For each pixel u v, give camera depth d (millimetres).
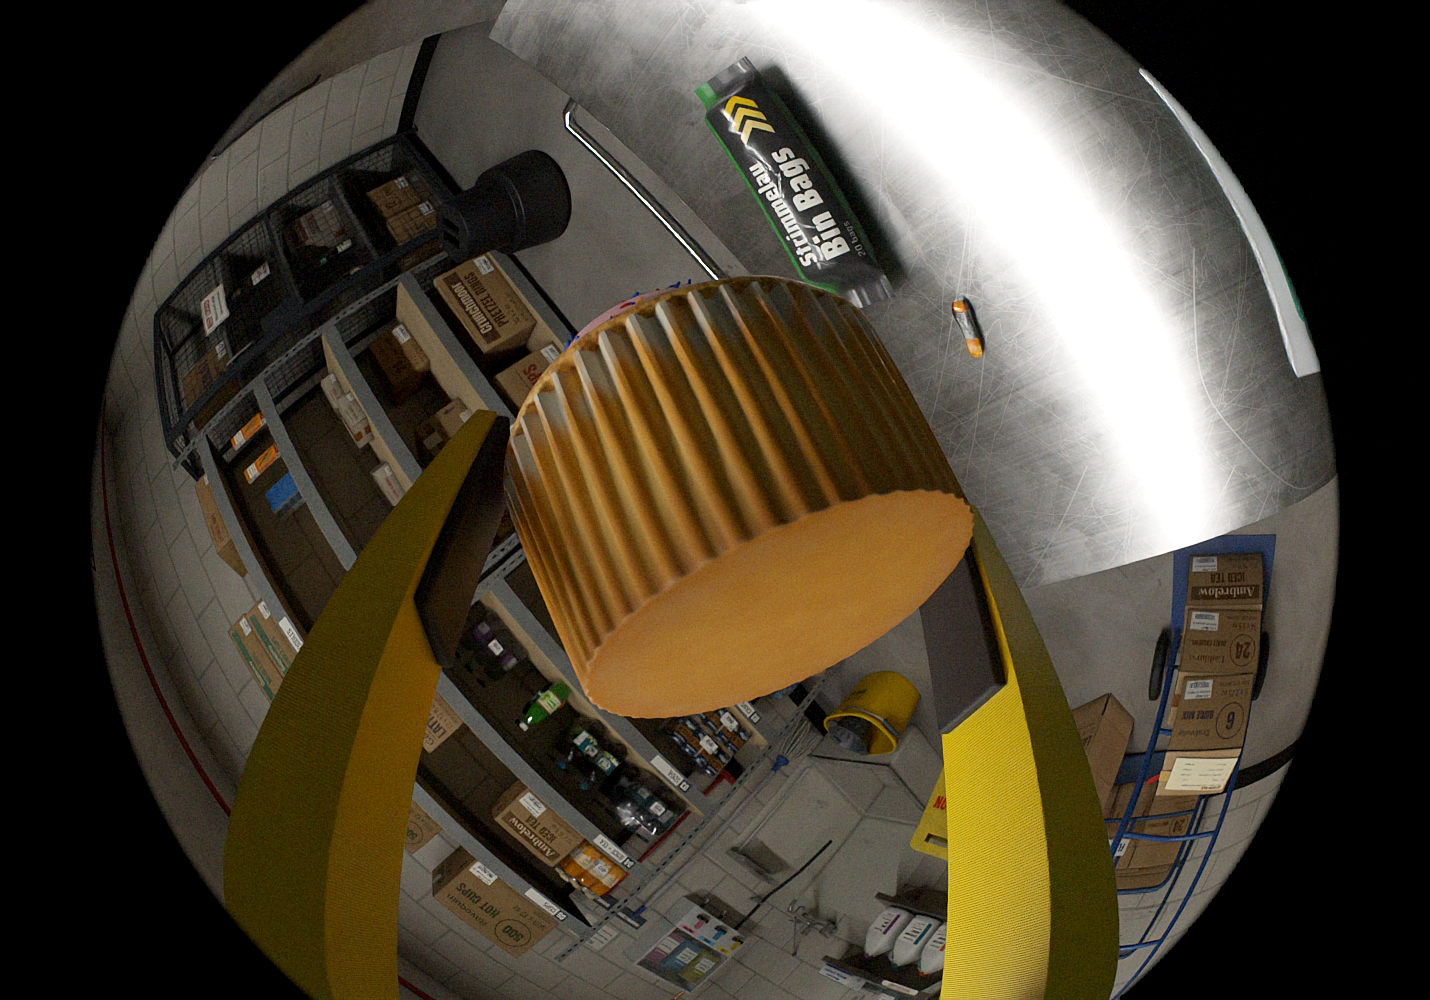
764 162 277
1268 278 107
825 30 221
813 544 54
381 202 1992
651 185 1496
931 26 178
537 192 1630
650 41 291
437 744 1651
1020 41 146
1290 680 700
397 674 50
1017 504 371
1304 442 137
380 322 2201
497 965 1742
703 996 2100
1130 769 1494
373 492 2099
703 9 246
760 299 62
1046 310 270
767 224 365
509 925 1547
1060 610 1461
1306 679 582
